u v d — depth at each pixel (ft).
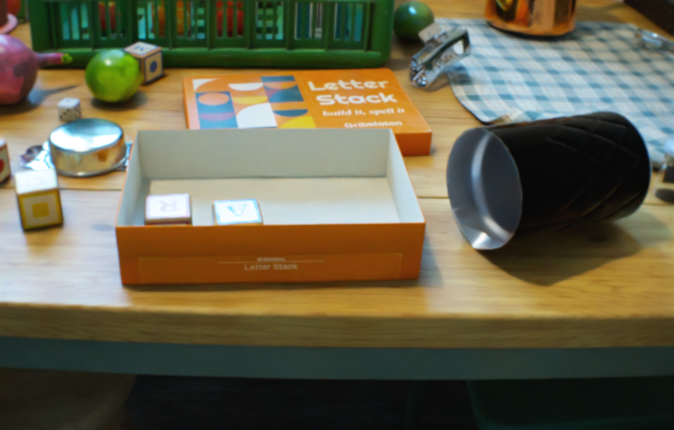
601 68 3.194
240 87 2.636
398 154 2.146
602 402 2.926
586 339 1.894
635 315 1.867
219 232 1.813
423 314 1.838
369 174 2.323
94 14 2.819
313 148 2.260
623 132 2.041
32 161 2.314
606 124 2.041
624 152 2.007
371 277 1.921
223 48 2.922
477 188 2.140
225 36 2.906
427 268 1.983
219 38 2.908
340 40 2.947
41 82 2.807
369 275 1.918
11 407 2.771
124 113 2.617
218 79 2.684
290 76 2.731
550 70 3.130
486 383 2.996
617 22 3.730
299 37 3.058
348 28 3.281
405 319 1.836
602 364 2.182
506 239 2.052
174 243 1.815
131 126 2.541
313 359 2.124
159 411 4.785
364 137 2.259
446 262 2.008
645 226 2.198
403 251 1.893
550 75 3.085
